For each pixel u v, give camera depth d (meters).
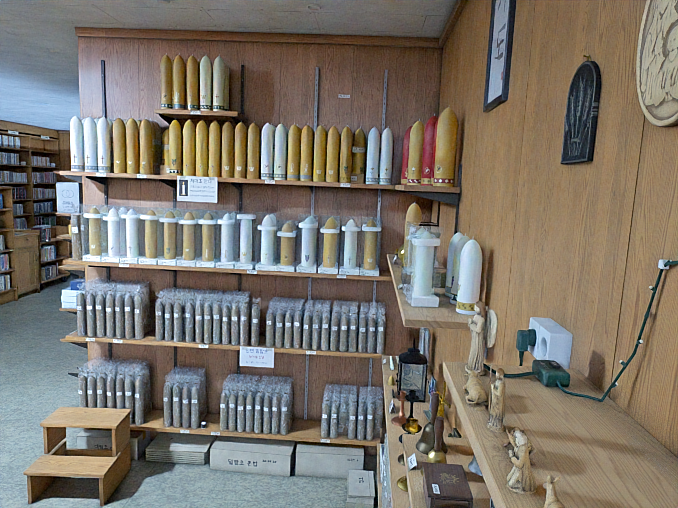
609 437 0.668
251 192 3.217
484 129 1.797
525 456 0.529
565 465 0.594
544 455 0.615
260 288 3.304
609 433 0.679
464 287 1.592
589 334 0.885
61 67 4.308
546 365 0.862
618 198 0.806
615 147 0.825
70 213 3.314
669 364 0.651
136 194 3.258
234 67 3.113
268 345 3.103
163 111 2.916
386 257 3.232
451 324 1.508
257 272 3.023
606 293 0.831
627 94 0.794
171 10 2.716
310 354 3.351
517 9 1.447
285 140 2.934
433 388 2.212
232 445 3.193
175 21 2.904
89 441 3.230
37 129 10.001
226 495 2.918
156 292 3.345
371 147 2.899
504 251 1.457
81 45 3.142
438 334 2.643
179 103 2.936
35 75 4.717
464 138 2.178
